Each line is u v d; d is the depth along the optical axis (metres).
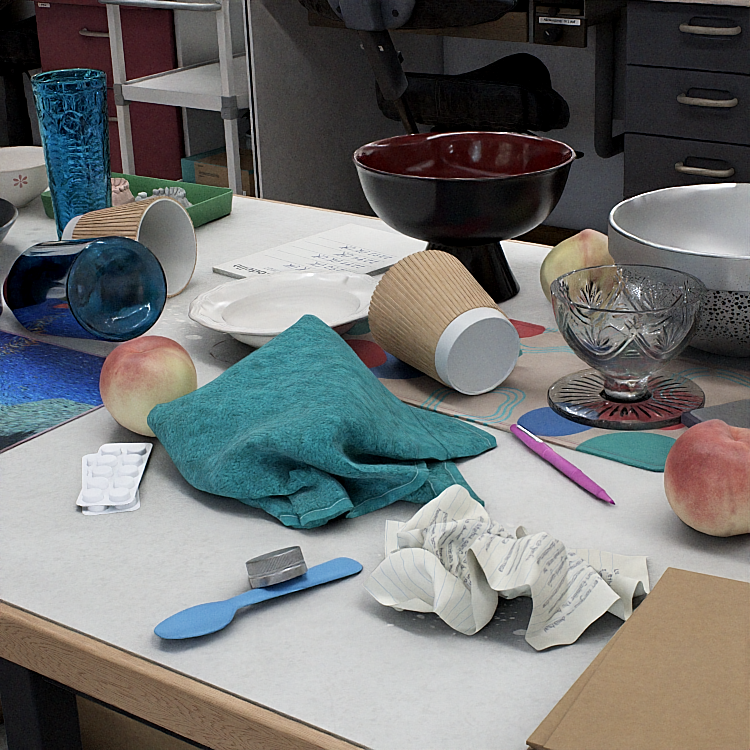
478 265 1.540
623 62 4.141
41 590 1.038
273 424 1.136
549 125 3.502
